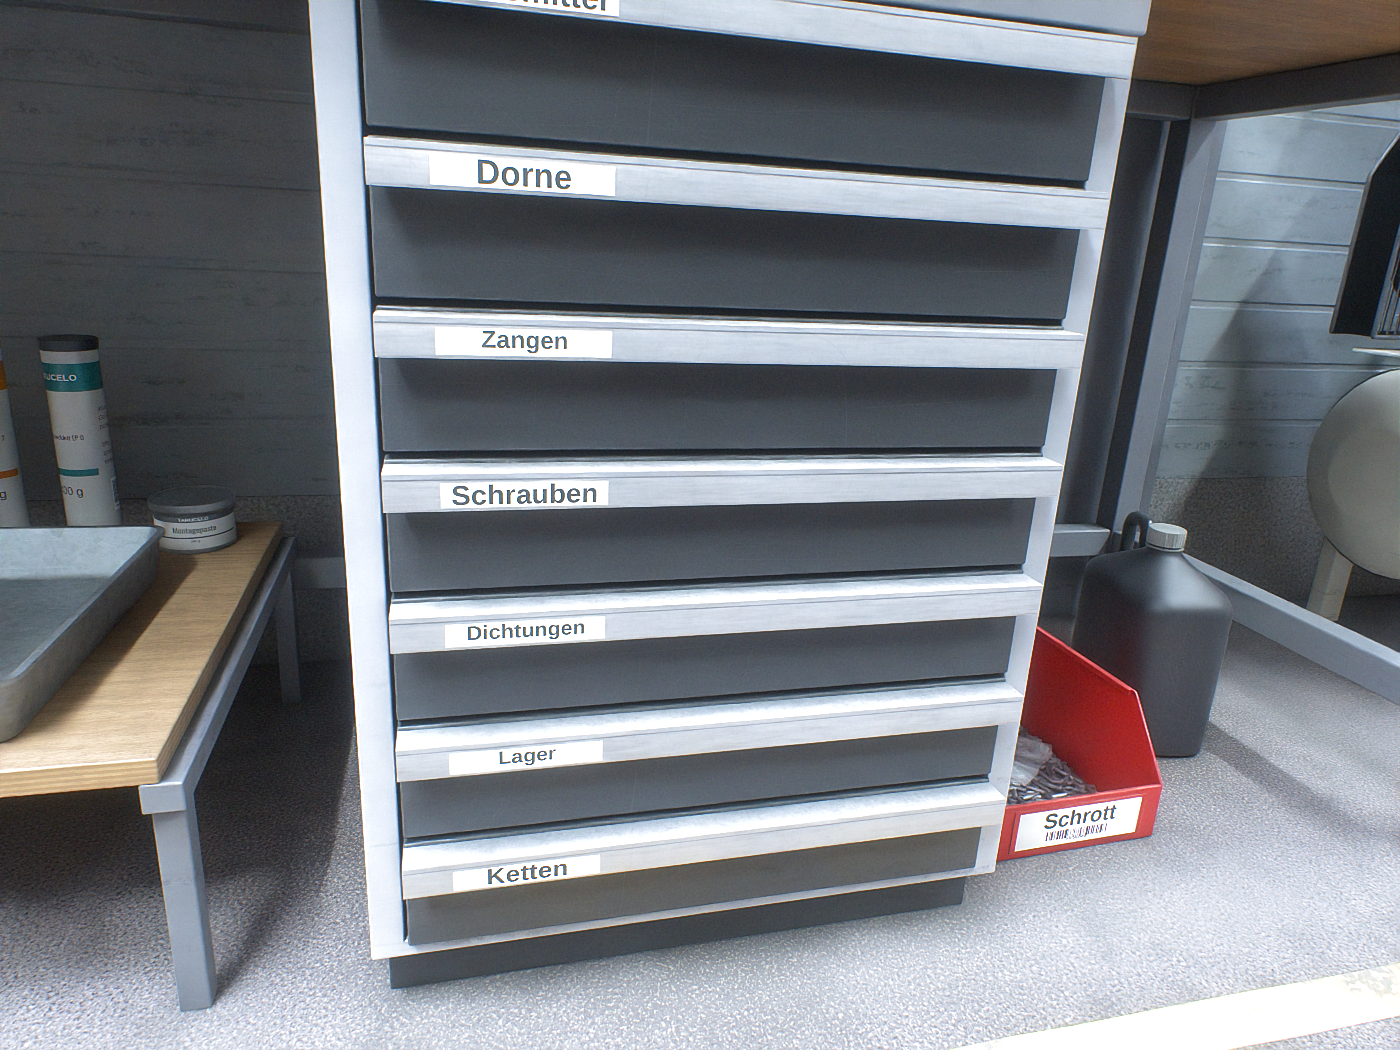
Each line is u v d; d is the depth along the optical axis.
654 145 0.605
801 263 0.653
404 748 0.661
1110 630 1.232
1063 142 0.676
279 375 1.226
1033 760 1.189
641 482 0.644
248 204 1.158
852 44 0.592
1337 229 1.581
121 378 1.180
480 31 0.560
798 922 0.884
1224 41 1.065
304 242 1.187
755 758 0.769
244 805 1.023
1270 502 1.721
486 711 0.695
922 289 0.682
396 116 0.562
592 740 0.696
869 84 0.628
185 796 0.697
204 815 1.003
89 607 0.794
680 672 0.727
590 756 0.699
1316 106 1.190
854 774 0.801
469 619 0.642
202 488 1.125
